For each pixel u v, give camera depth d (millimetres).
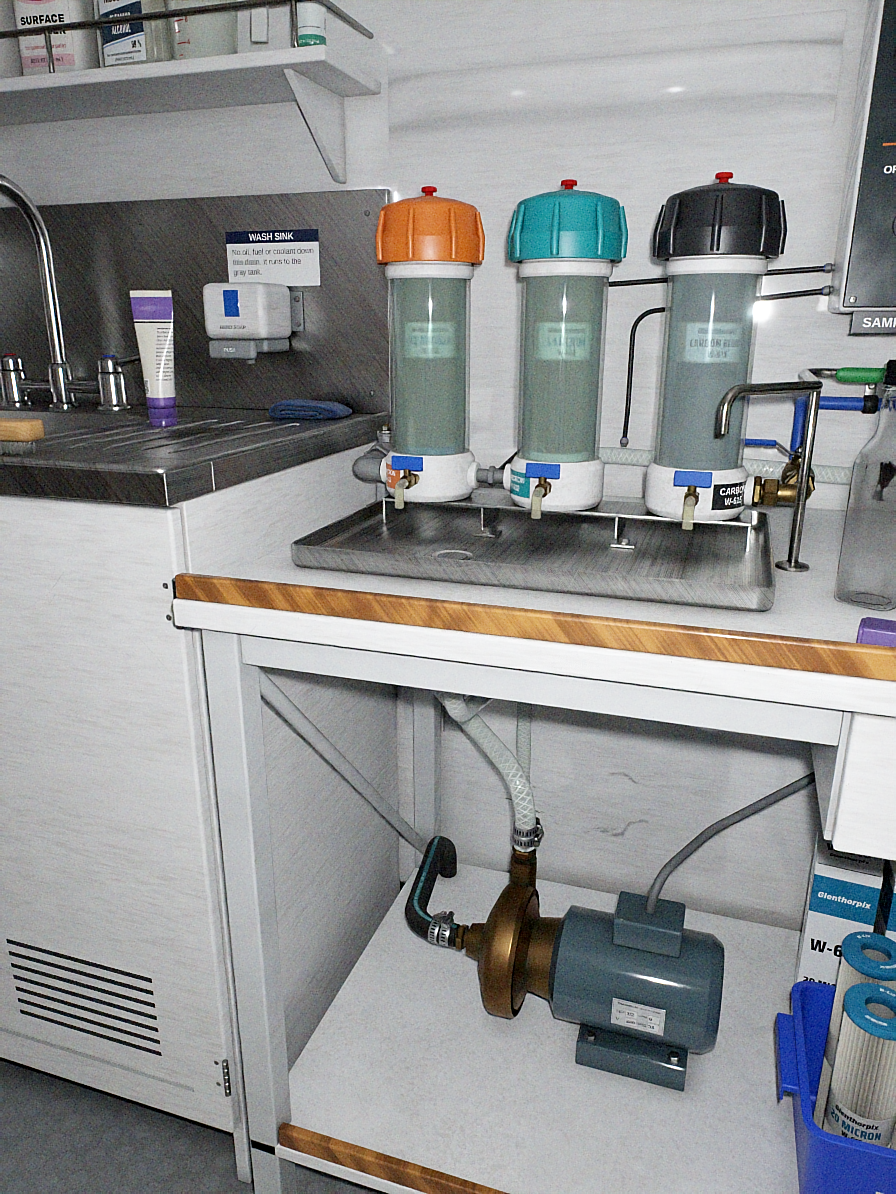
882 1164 788
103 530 818
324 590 695
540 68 1032
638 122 1044
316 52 982
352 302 1217
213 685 783
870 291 896
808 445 800
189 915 937
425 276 894
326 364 1257
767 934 1275
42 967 1045
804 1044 894
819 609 719
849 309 911
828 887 1017
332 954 1253
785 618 697
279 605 711
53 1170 1092
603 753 1317
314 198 1190
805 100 980
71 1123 1156
